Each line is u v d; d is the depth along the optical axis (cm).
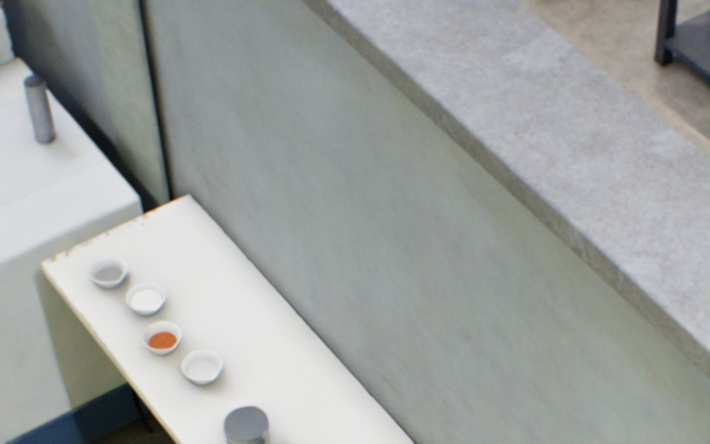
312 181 242.9
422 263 224.6
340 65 218.4
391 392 253.7
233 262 278.4
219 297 273.5
